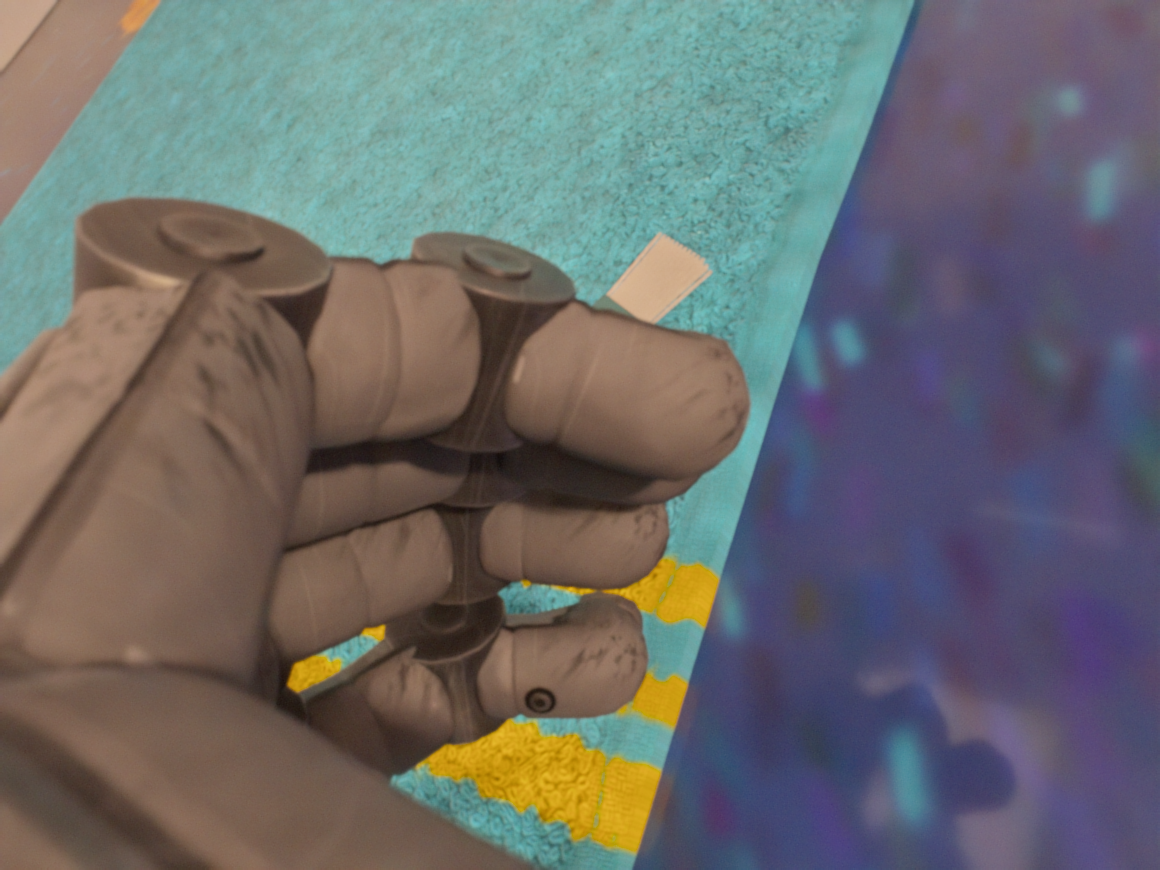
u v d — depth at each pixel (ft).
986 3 0.565
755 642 0.435
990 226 0.483
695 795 0.414
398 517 0.299
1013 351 0.441
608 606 0.342
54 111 1.573
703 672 0.442
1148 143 0.460
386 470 0.248
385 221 0.784
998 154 0.504
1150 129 0.463
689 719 0.433
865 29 0.590
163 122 1.210
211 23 1.316
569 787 0.433
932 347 0.465
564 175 0.682
